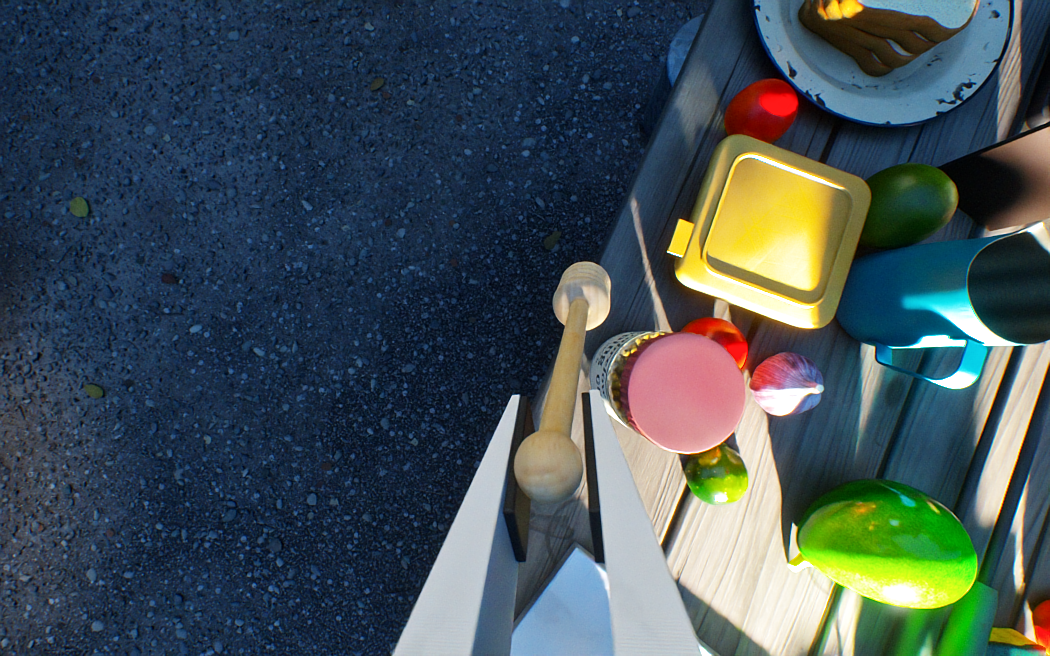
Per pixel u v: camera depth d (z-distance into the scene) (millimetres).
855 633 365
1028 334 286
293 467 1081
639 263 379
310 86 1137
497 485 70
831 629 365
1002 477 376
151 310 1096
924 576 274
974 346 282
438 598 53
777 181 331
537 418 369
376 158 1132
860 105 375
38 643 1043
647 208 382
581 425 369
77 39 1132
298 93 1136
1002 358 382
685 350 253
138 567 1058
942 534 277
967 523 373
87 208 1102
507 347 1113
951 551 273
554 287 1123
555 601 347
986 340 279
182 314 1097
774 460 372
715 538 367
